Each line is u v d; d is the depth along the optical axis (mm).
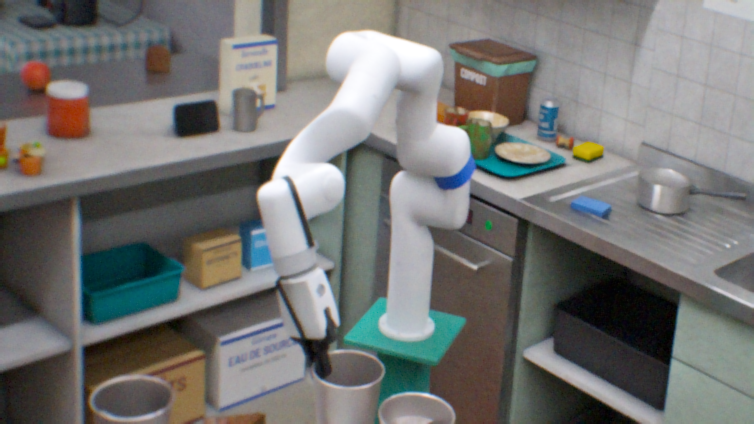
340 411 1940
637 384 3198
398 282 2438
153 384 1873
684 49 3491
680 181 3376
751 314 2752
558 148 3704
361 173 3729
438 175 2345
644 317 3559
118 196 3587
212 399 3663
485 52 3771
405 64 2184
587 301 3504
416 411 1940
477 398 3464
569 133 3851
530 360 3440
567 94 3831
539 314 3416
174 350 3530
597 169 3556
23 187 2833
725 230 3218
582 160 3605
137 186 3631
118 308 3235
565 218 3120
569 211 3180
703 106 3475
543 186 3342
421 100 2265
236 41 3544
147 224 3696
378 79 2069
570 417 3705
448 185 2345
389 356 2485
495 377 3396
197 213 3838
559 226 3126
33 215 3149
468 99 3830
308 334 1964
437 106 3767
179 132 3313
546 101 3719
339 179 1966
